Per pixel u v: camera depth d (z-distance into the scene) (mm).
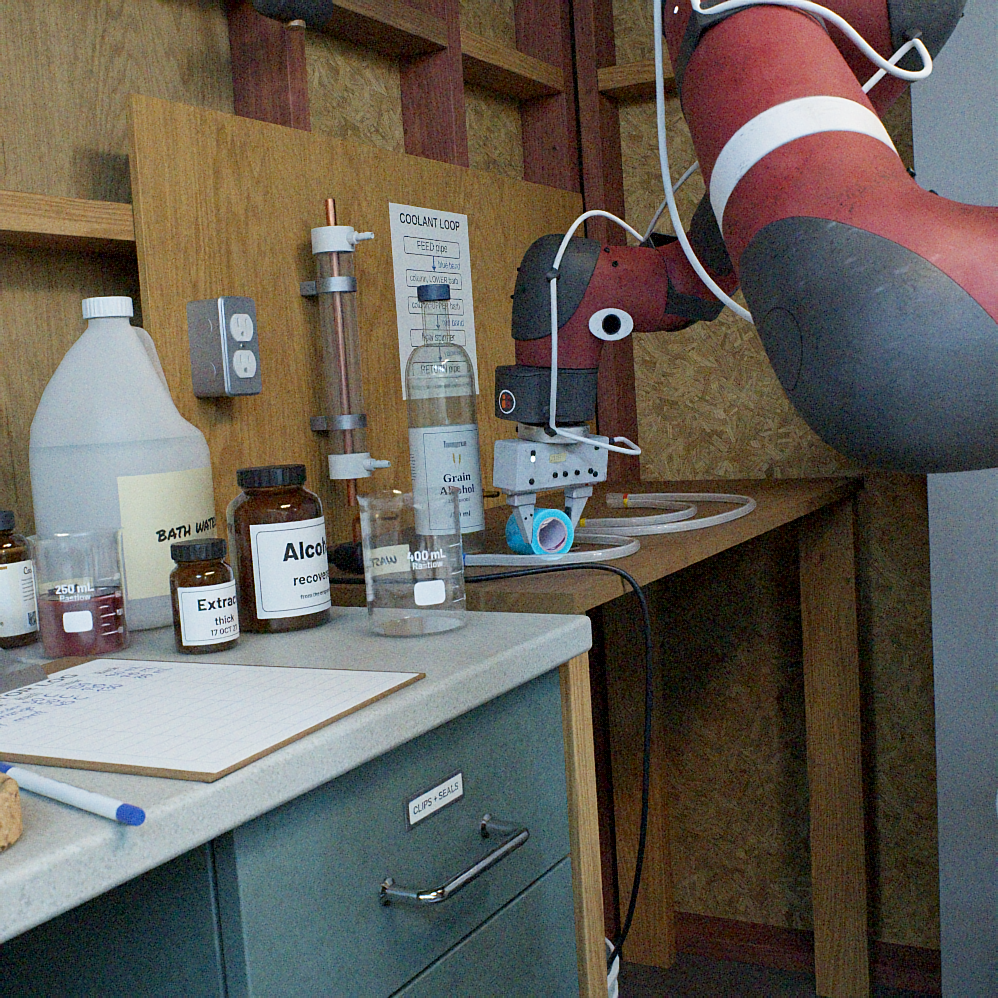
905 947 2129
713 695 2266
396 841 818
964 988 1556
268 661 922
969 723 1519
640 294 1218
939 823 1550
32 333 1270
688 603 2271
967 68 1439
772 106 691
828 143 661
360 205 1594
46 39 1288
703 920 2297
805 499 1695
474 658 886
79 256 1325
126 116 1261
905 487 2059
